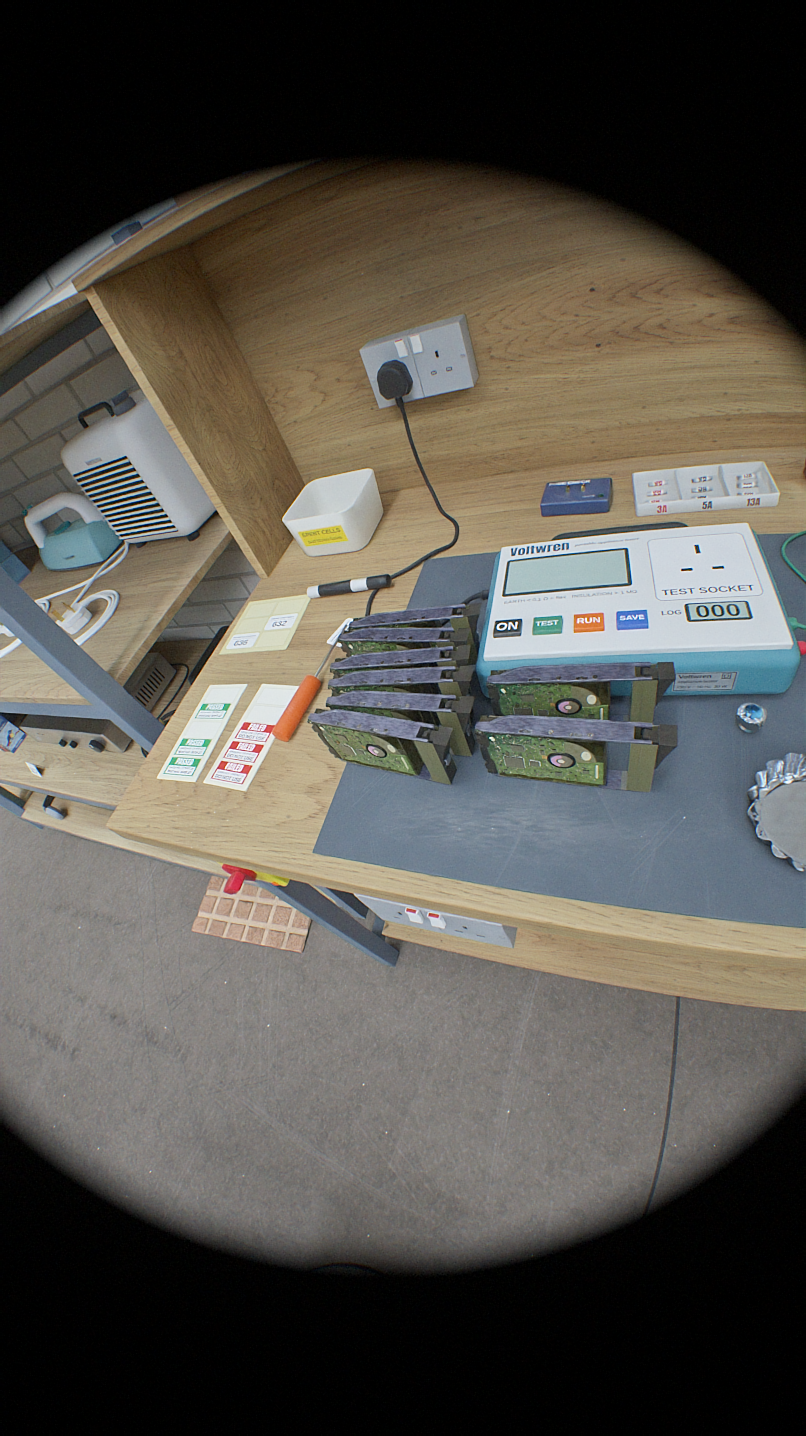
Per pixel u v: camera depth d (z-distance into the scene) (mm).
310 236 557
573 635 427
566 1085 947
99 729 1157
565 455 715
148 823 549
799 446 586
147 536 861
